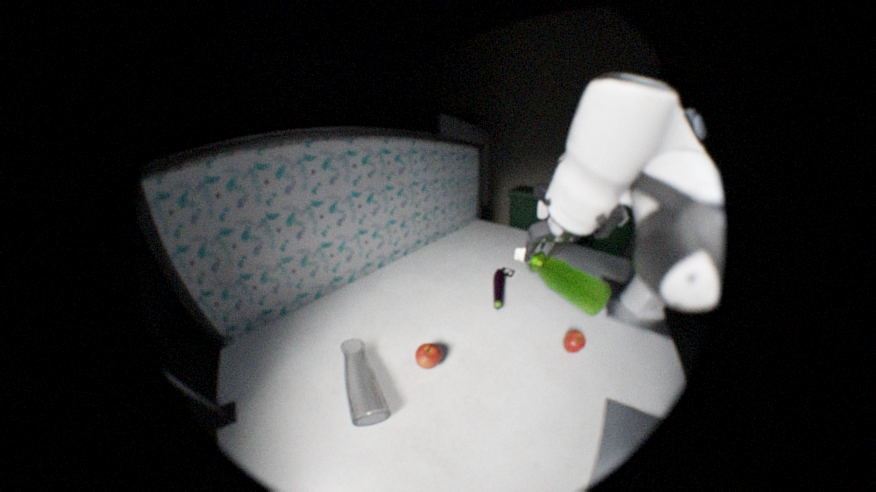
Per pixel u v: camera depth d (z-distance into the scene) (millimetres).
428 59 2326
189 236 218
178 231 189
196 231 234
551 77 1329
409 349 417
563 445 140
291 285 501
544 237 238
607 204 125
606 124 79
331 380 311
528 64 1423
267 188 381
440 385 320
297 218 478
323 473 115
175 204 173
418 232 934
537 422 202
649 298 306
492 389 296
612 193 114
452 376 340
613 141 82
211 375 548
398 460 165
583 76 1064
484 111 2154
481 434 206
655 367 173
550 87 1402
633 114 57
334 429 203
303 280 534
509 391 283
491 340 426
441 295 621
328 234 577
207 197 246
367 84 2881
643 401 127
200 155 192
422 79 2607
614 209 130
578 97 1232
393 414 254
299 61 1666
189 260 222
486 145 2101
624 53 589
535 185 276
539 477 102
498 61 1649
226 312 319
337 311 538
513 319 485
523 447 163
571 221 167
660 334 234
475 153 1161
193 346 662
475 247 963
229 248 321
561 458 118
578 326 402
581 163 121
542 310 498
